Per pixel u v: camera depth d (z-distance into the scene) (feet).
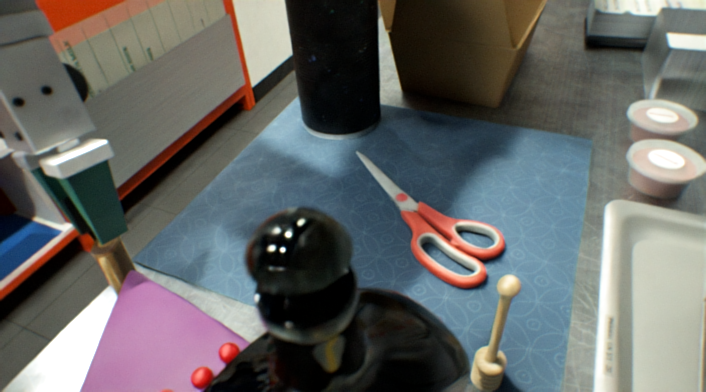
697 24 2.018
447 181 1.594
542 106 1.928
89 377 0.940
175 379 0.927
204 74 6.521
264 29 7.737
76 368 1.142
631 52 2.251
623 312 1.142
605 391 0.958
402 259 1.343
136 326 1.028
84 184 0.995
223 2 6.652
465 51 1.797
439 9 1.701
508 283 0.814
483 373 0.998
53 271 5.360
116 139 5.404
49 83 0.946
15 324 4.826
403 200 1.488
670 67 1.769
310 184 1.626
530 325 1.156
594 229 1.390
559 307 1.190
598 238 1.362
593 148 1.691
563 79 2.090
